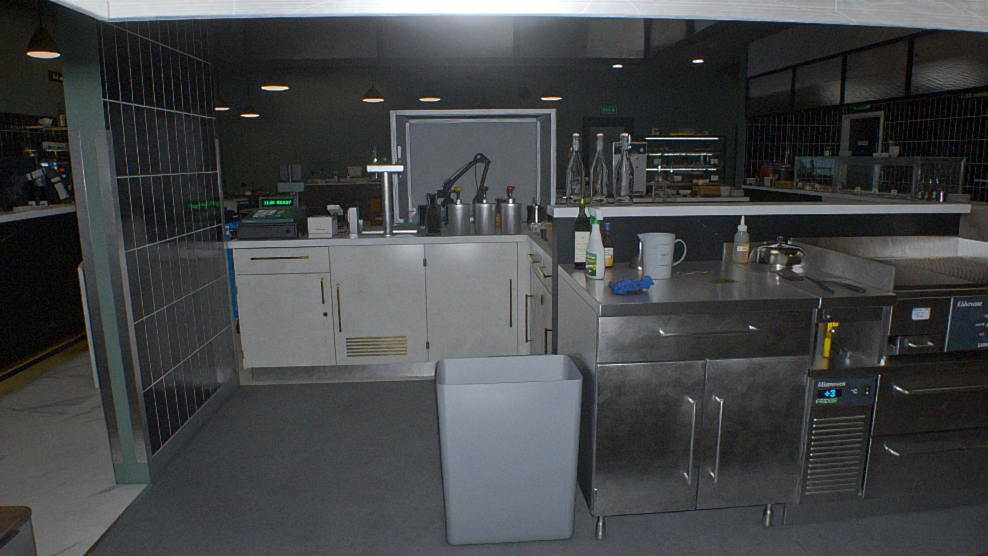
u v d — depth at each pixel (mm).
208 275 3338
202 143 3284
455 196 6739
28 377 3815
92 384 3798
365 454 2886
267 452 2904
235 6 255
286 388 3739
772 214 2750
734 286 2196
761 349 2050
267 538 2224
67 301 4244
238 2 254
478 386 2059
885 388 2114
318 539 2222
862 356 2194
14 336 3676
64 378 3903
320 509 2420
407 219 5809
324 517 2364
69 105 2289
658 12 268
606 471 2089
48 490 2523
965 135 7770
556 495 2171
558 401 2093
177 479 2642
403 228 3949
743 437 2106
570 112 13510
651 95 13571
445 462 2115
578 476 2359
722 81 13628
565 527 2203
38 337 3911
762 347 2049
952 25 279
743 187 10414
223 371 3519
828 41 7856
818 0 272
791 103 8808
